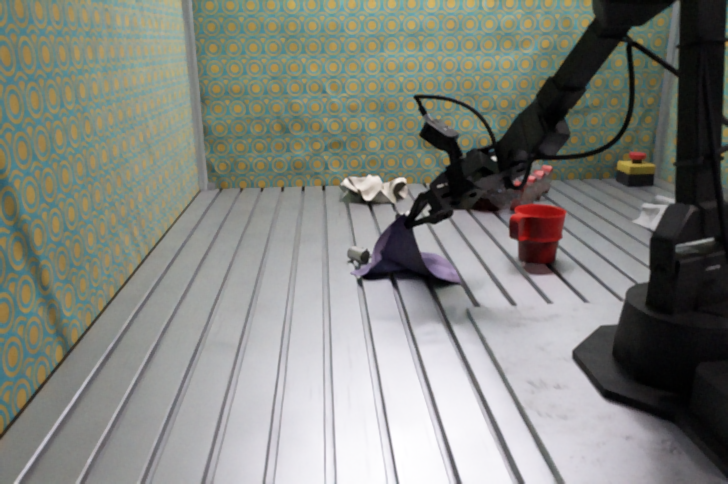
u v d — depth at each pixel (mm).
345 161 1606
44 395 664
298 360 731
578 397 630
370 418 616
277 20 1492
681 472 519
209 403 645
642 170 1556
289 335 795
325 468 546
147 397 658
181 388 688
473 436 586
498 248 1116
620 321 674
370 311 861
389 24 1511
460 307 870
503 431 593
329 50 1520
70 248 776
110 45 948
